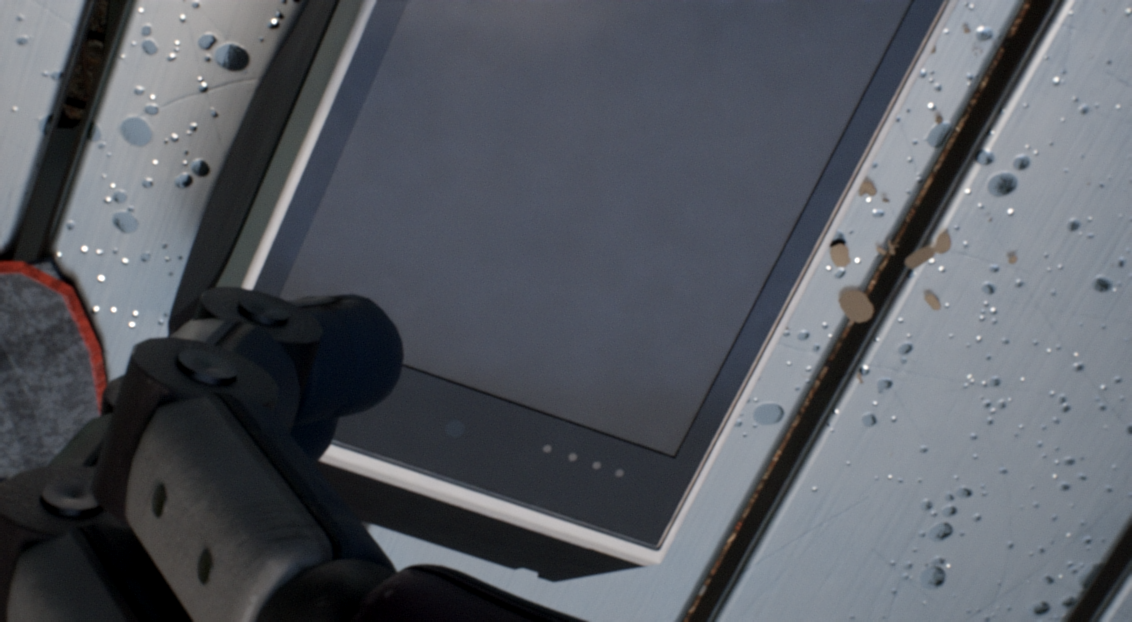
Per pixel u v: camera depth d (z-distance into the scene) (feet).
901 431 1.581
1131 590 1.665
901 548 1.636
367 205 1.216
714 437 1.294
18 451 1.514
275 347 0.652
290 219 1.213
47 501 0.651
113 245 1.477
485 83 1.194
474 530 1.373
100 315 1.504
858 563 1.642
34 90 1.415
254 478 0.567
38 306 1.482
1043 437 1.589
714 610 1.666
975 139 1.469
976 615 1.672
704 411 1.286
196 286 1.372
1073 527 1.632
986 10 1.413
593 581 1.641
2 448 1.509
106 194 1.456
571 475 1.295
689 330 1.266
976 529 1.629
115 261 1.483
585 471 1.295
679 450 1.295
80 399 1.516
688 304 1.259
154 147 1.440
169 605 0.611
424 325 1.249
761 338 1.270
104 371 1.518
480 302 1.247
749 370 1.278
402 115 1.197
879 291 1.543
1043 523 1.629
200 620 0.563
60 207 1.464
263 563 0.542
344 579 0.534
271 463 0.575
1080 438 1.590
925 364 1.552
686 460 1.298
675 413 1.287
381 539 1.613
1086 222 1.497
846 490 1.606
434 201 1.219
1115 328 1.543
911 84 1.211
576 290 1.249
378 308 0.709
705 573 1.642
